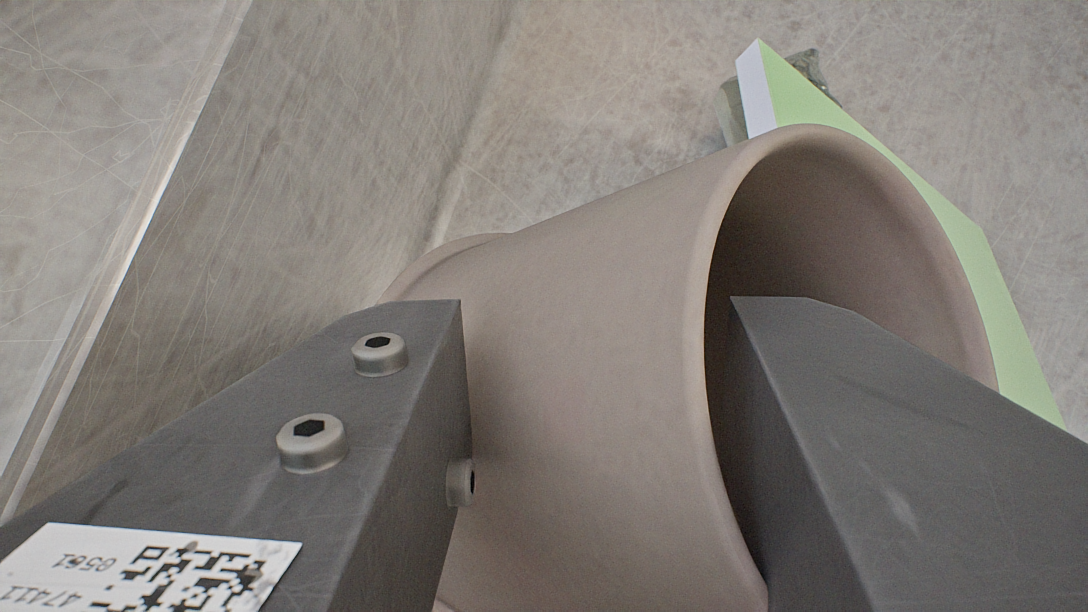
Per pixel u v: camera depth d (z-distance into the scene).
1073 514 0.057
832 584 0.057
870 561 0.053
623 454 0.086
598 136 0.330
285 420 0.074
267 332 0.203
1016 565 0.052
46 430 0.134
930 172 0.329
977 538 0.055
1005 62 0.341
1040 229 0.324
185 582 0.053
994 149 0.332
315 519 0.059
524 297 0.109
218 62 0.149
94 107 0.144
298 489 0.063
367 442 0.069
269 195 0.183
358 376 0.082
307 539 0.057
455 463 0.092
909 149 0.331
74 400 0.138
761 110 0.229
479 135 0.329
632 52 0.339
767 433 0.079
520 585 0.114
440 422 0.088
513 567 0.112
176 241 0.153
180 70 0.146
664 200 0.096
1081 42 0.344
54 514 0.062
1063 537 0.055
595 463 0.090
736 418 0.096
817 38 0.342
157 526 0.059
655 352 0.083
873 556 0.053
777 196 0.128
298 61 0.177
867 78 0.338
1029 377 0.261
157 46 0.147
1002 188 0.328
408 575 0.072
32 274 0.137
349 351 0.088
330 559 0.055
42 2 0.149
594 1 0.344
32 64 0.146
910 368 0.080
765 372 0.080
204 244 0.163
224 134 0.158
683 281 0.083
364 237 0.250
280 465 0.067
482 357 0.111
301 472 0.065
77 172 0.141
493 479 0.107
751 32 0.342
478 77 0.320
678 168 0.108
